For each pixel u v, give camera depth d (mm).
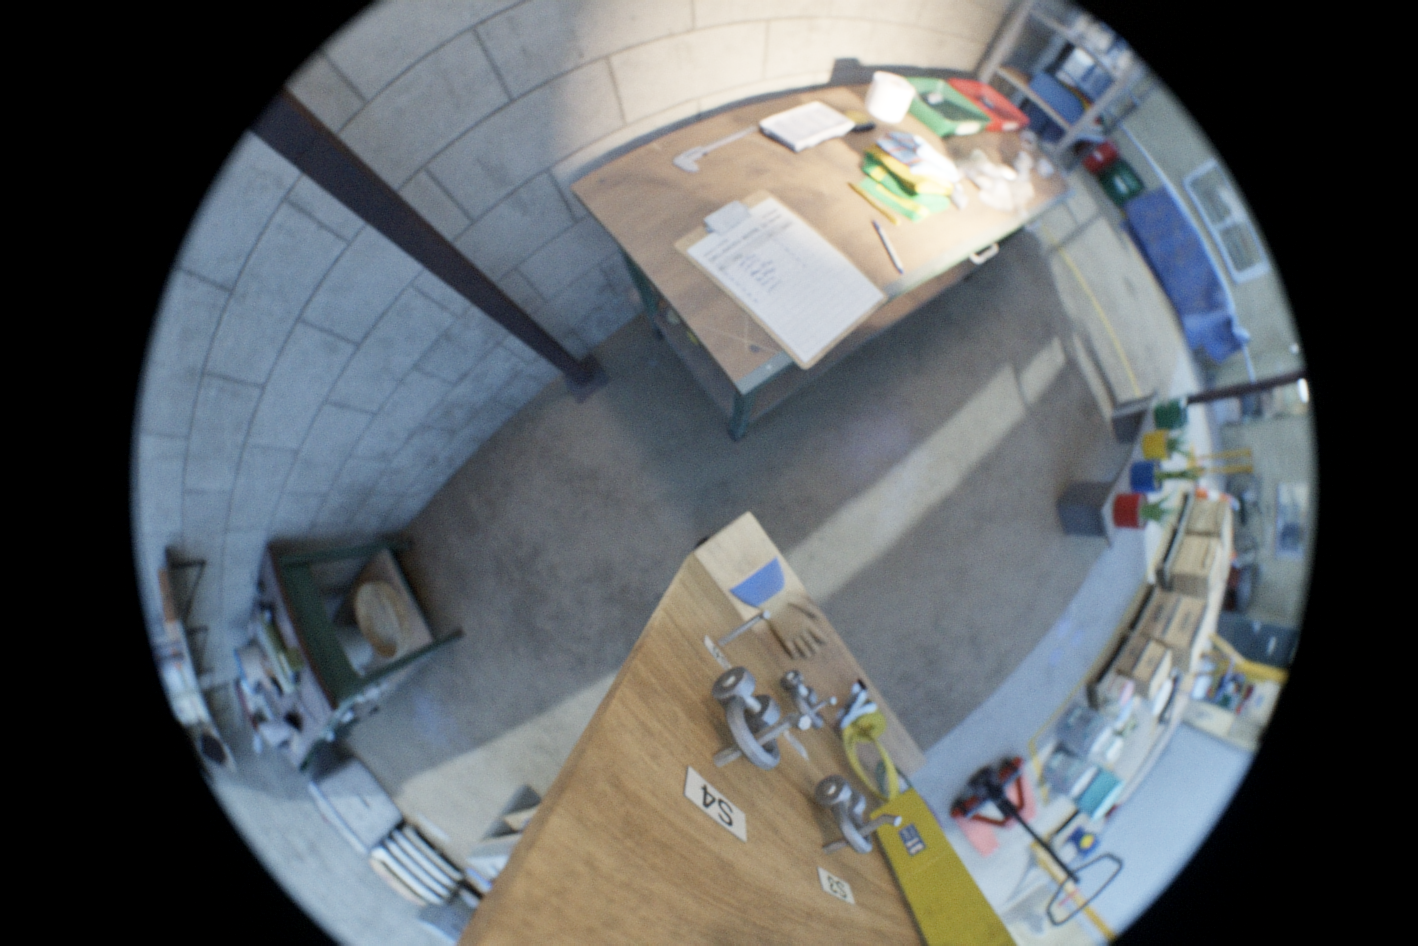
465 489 1359
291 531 633
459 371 911
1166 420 908
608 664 1344
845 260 543
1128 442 1276
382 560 1152
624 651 1345
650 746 191
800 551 1354
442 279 504
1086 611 1343
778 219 545
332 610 1179
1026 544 1353
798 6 292
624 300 1219
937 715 1336
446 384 908
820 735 627
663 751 198
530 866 66
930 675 1341
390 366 662
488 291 629
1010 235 959
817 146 554
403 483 1095
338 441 655
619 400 1366
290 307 278
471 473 1360
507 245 659
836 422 1364
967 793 1320
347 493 828
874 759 792
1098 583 1346
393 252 427
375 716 1327
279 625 490
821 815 309
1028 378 1370
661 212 549
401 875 772
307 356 396
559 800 106
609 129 522
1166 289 667
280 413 398
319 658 564
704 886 114
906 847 311
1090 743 984
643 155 554
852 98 561
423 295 586
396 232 334
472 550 1353
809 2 278
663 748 201
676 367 1369
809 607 776
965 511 1357
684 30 322
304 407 469
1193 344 623
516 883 56
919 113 526
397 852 936
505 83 273
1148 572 1344
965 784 1322
